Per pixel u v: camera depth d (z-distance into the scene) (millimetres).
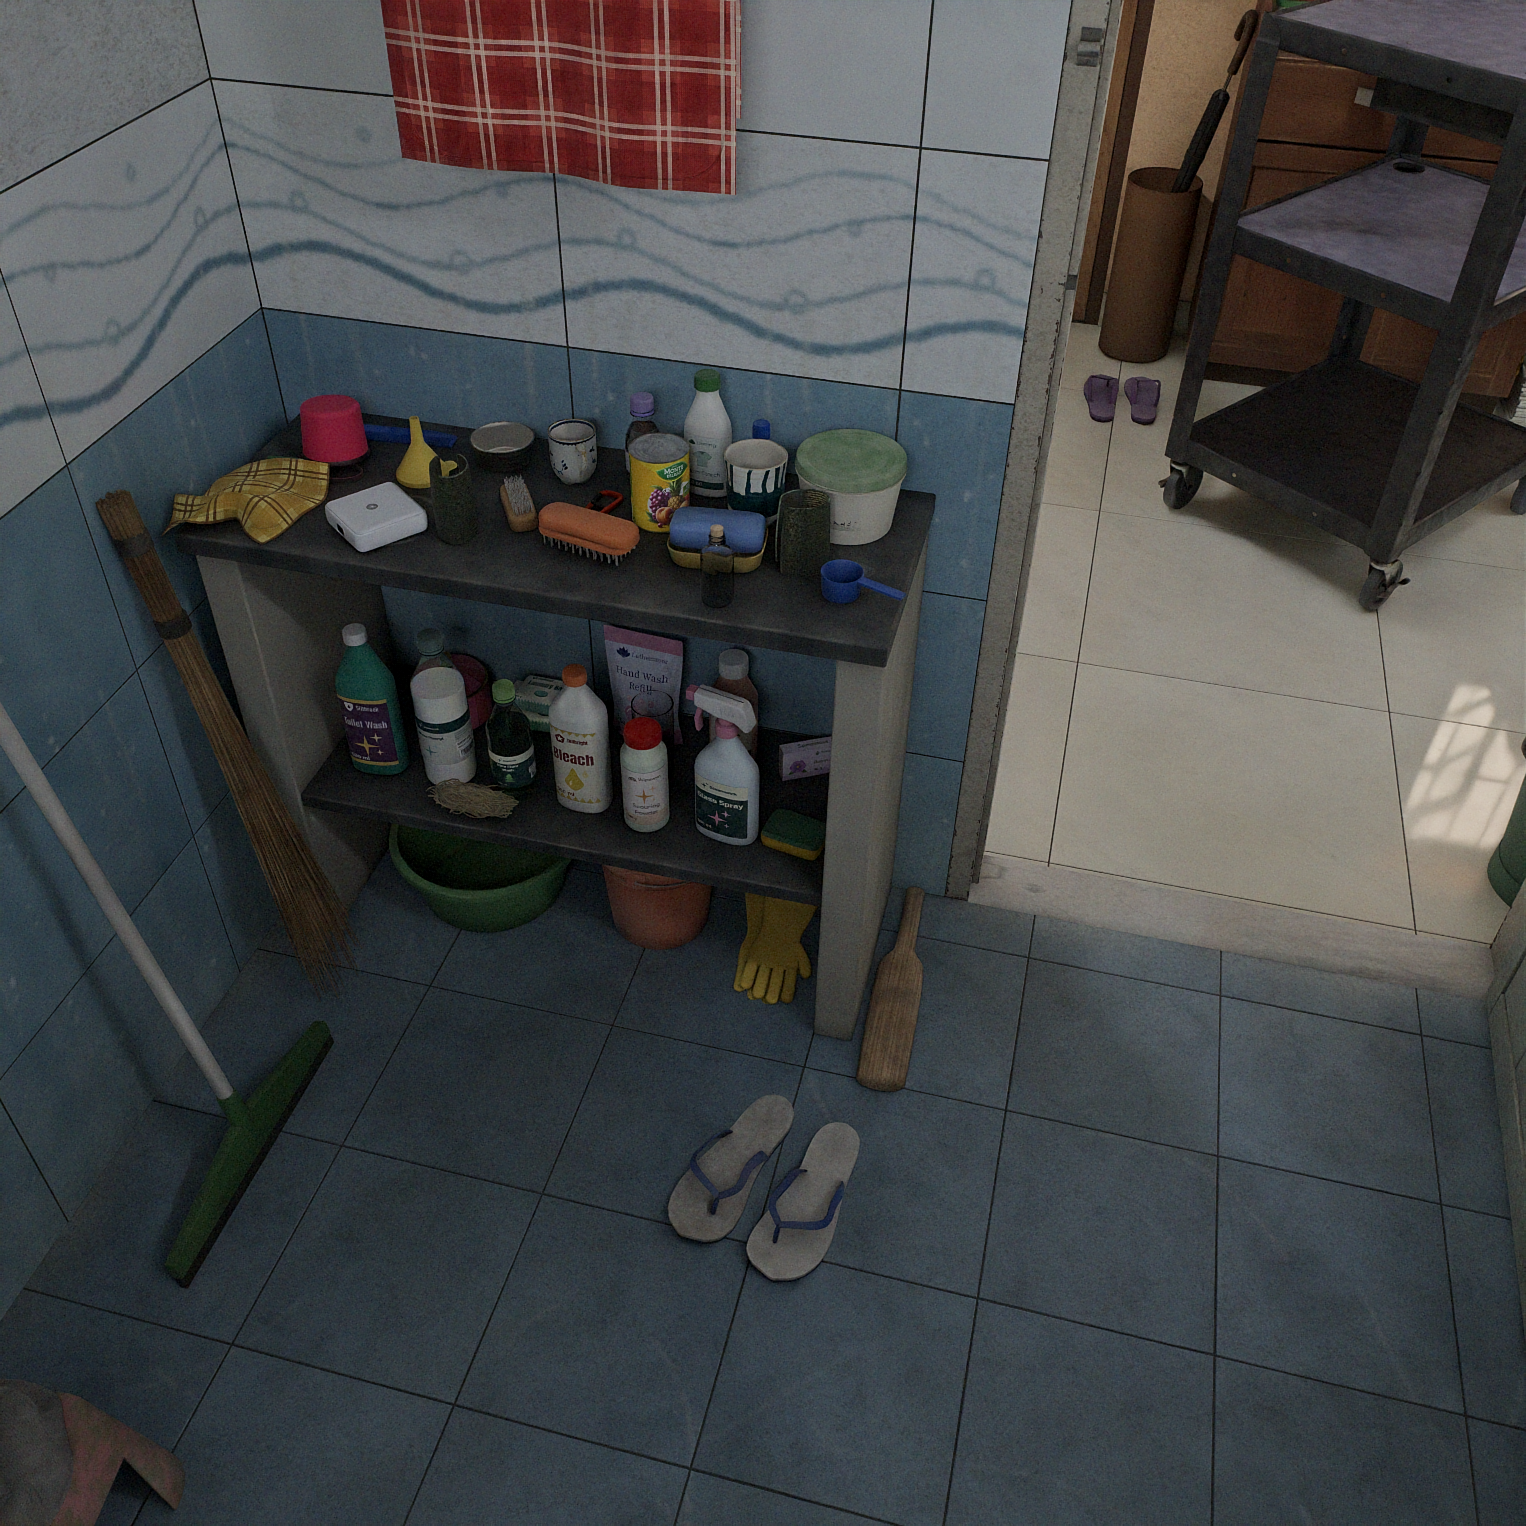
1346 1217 1962
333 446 1914
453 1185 1980
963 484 1902
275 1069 2035
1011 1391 1774
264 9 1728
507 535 1826
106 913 1700
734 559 1747
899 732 2047
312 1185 1977
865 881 1946
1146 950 2321
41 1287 1859
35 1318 1828
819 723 2228
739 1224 1941
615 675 2168
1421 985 2268
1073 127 1590
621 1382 1776
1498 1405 1769
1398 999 2251
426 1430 1729
